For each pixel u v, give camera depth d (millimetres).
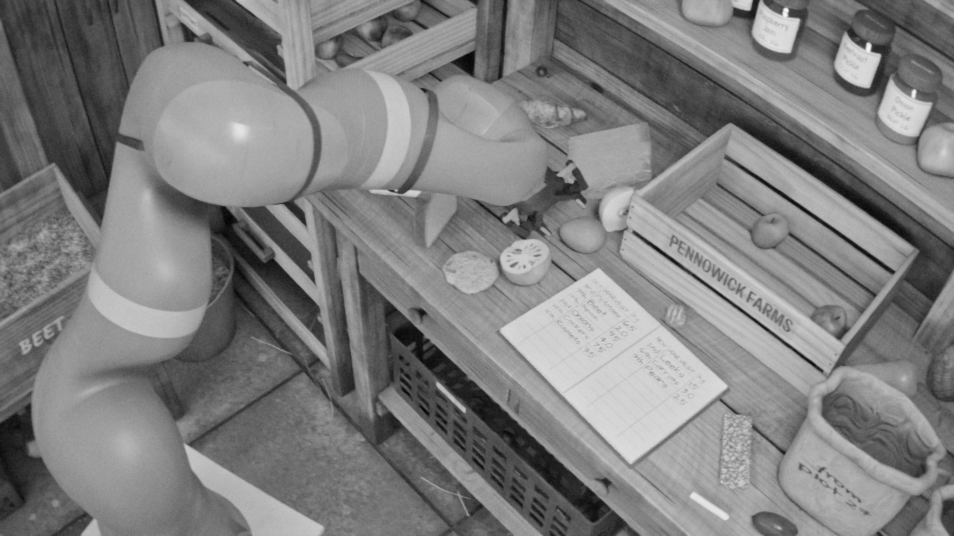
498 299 1385
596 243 1418
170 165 763
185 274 850
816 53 1176
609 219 1460
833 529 1126
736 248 1482
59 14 1782
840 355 1182
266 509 1317
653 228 1342
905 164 1030
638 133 1586
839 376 1063
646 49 1627
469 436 1808
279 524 1302
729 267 1260
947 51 1132
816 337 1196
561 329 1338
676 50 1569
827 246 1441
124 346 855
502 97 1075
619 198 1434
